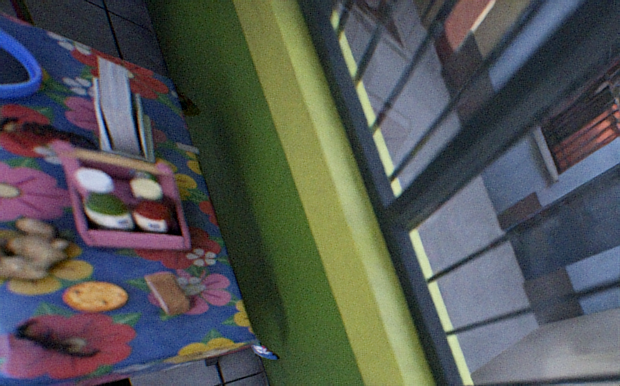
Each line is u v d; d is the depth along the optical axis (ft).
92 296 1.368
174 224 1.720
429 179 1.100
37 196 1.354
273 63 1.448
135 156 1.681
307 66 1.380
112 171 1.536
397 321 1.298
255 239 2.428
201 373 3.109
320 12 1.451
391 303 1.305
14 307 1.209
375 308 1.257
